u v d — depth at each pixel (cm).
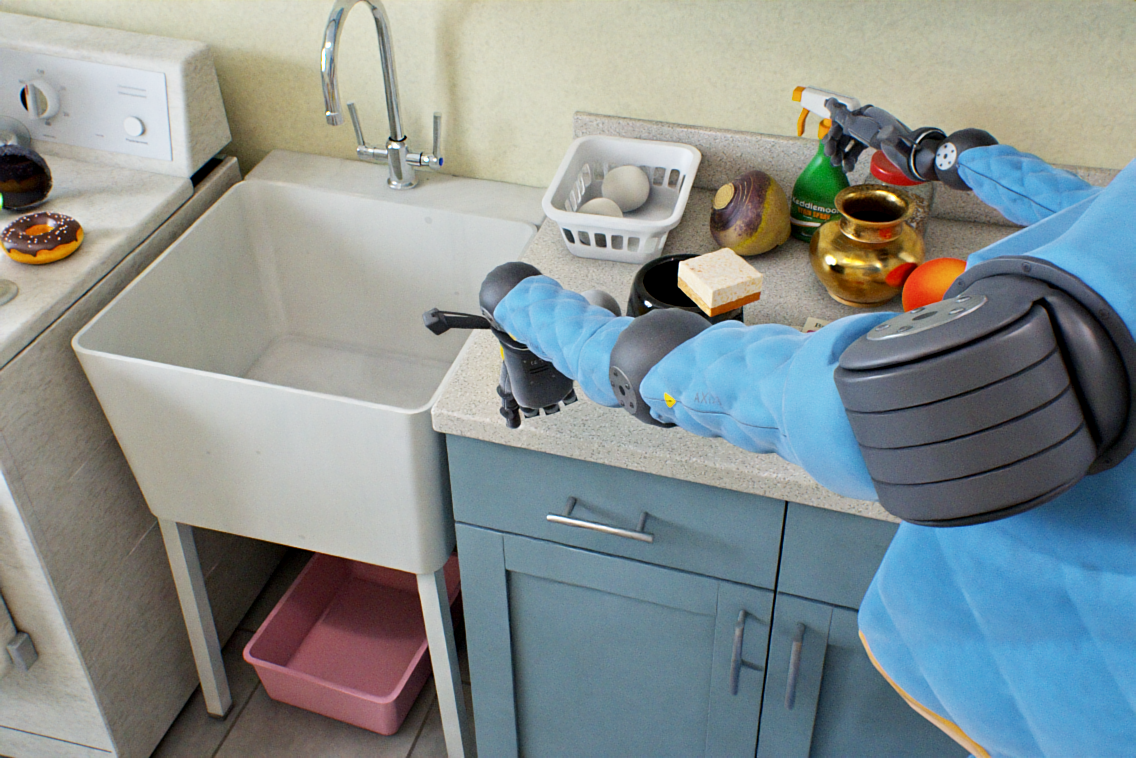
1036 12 161.5
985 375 57.4
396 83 189.9
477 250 196.5
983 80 168.6
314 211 202.2
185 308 191.5
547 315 107.1
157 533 203.0
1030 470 58.0
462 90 194.0
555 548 160.6
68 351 173.2
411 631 236.3
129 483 192.8
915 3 165.0
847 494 68.4
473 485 157.9
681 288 146.0
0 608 183.9
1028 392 57.9
